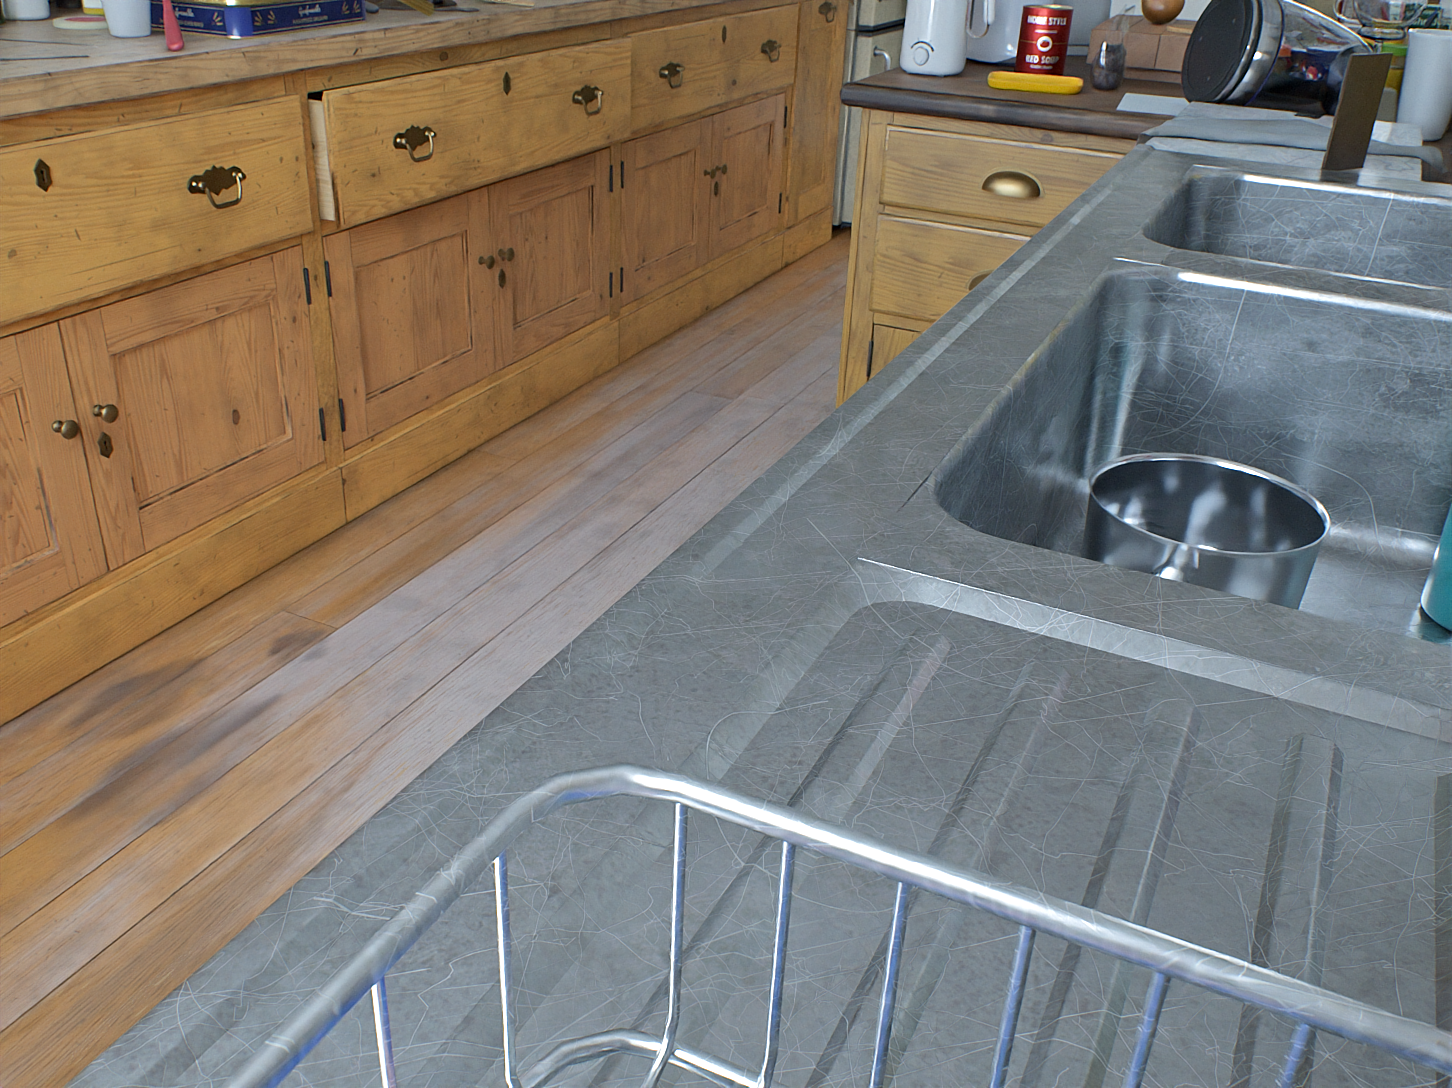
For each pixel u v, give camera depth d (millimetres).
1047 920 240
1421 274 1305
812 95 4089
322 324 2329
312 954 349
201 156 1964
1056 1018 345
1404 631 901
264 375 2243
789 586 537
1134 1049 246
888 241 2128
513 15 2571
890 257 2138
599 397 3143
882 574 551
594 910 374
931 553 568
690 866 396
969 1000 354
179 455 2113
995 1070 263
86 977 1493
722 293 3822
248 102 2028
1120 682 496
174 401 2077
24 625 1909
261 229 2108
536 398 3024
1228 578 843
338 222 2235
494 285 2783
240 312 2154
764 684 476
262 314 2205
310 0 2169
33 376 1823
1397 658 506
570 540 2486
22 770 1815
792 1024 344
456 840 392
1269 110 1773
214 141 1979
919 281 2132
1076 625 524
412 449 2639
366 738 1912
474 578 2343
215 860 1673
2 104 1656
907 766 444
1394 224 1300
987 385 756
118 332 1936
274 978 341
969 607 538
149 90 1849
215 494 2193
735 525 576
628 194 3209
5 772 1810
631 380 3253
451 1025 330
